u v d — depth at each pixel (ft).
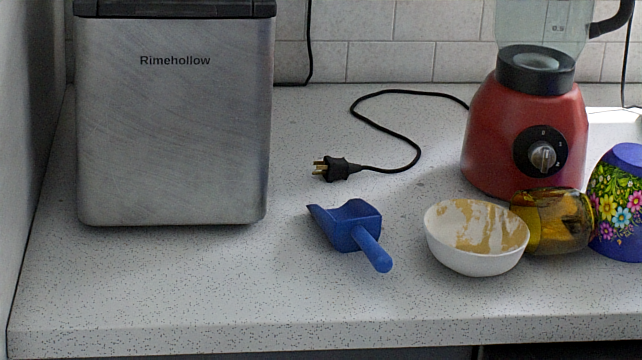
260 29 3.602
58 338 3.283
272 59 3.690
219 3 3.553
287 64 5.304
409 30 5.314
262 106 3.711
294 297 3.492
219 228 3.906
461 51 5.386
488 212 3.865
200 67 3.624
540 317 3.461
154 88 3.631
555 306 3.509
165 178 3.755
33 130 3.930
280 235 3.877
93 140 3.674
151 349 3.335
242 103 3.688
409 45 5.342
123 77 3.605
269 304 3.447
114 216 3.785
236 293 3.500
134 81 3.614
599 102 5.273
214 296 3.477
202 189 3.787
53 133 4.648
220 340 3.352
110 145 3.687
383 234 3.917
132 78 3.610
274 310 3.415
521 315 3.454
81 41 3.558
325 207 4.098
